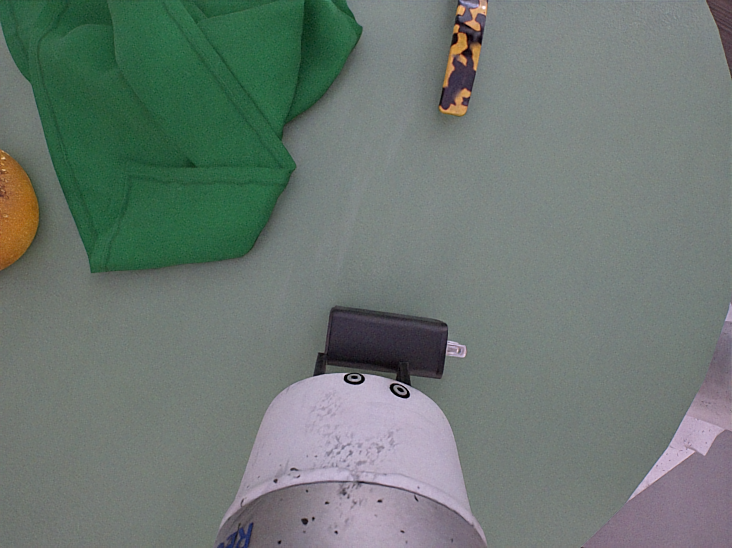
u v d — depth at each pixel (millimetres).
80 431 219
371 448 115
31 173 223
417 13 240
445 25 240
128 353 222
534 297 237
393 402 133
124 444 220
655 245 242
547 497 232
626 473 236
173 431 222
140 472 220
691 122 247
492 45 241
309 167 232
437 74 239
